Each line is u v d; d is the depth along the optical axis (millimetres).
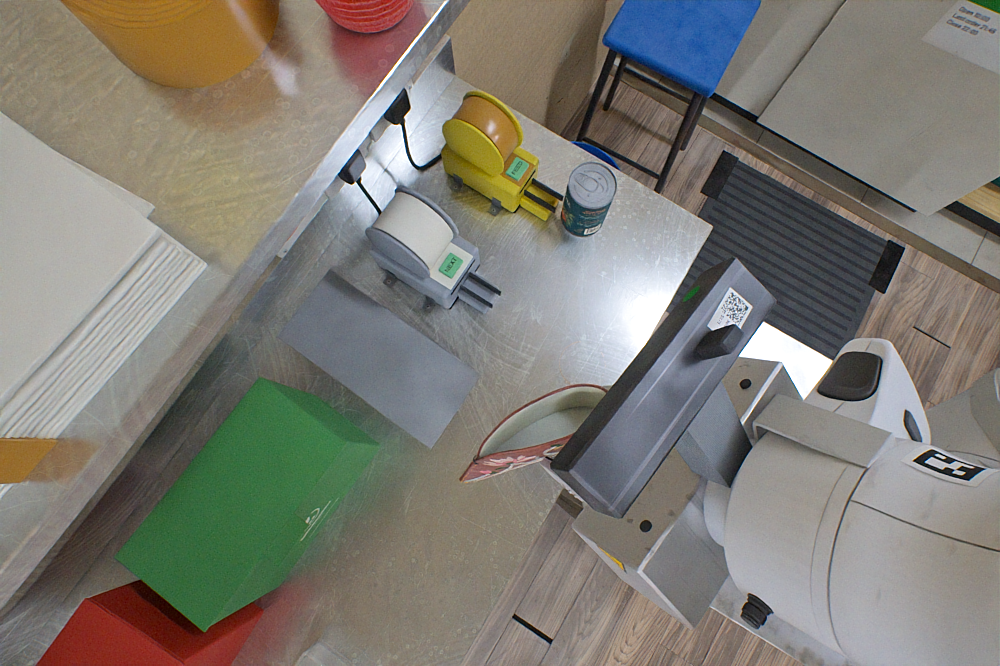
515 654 1449
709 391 221
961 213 1733
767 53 1500
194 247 274
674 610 252
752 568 212
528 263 783
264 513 537
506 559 698
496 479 719
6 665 651
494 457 361
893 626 170
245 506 538
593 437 206
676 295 1665
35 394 227
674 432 214
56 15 300
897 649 171
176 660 509
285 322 757
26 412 229
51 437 250
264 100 292
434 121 828
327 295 763
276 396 562
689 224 801
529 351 756
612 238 794
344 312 759
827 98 1492
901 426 225
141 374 260
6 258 226
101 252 227
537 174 813
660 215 803
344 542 698
